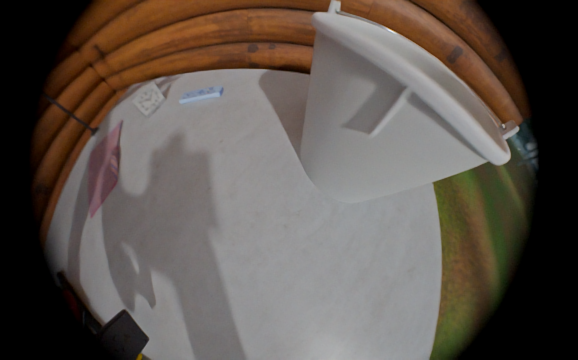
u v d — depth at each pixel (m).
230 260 0.236
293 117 0.396
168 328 0.142
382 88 0.070
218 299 0.197
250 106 0.410
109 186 0.265
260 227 0.270
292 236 0.265
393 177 0.124
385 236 0.264
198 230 0.255
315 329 0.177
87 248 0.167
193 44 0.438
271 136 0.363
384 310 0.185
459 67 0.260
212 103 0.417
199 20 0.340
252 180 0.311
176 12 0.278
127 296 0.151
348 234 0.269
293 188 0.308
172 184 0.293
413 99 0.058
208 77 0.497
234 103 0.416
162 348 0.112
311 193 0.305
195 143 0.346
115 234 0.212
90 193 0.241
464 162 0.058
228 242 0.252
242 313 0.188
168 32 0.353
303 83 0.482
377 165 0.125
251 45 0.475
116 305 0.128
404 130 0.076
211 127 0.371
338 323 0.181
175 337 0.135
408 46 0.149
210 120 0.382
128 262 0.191
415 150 0.080
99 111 0.521
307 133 0.230
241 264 0.235
